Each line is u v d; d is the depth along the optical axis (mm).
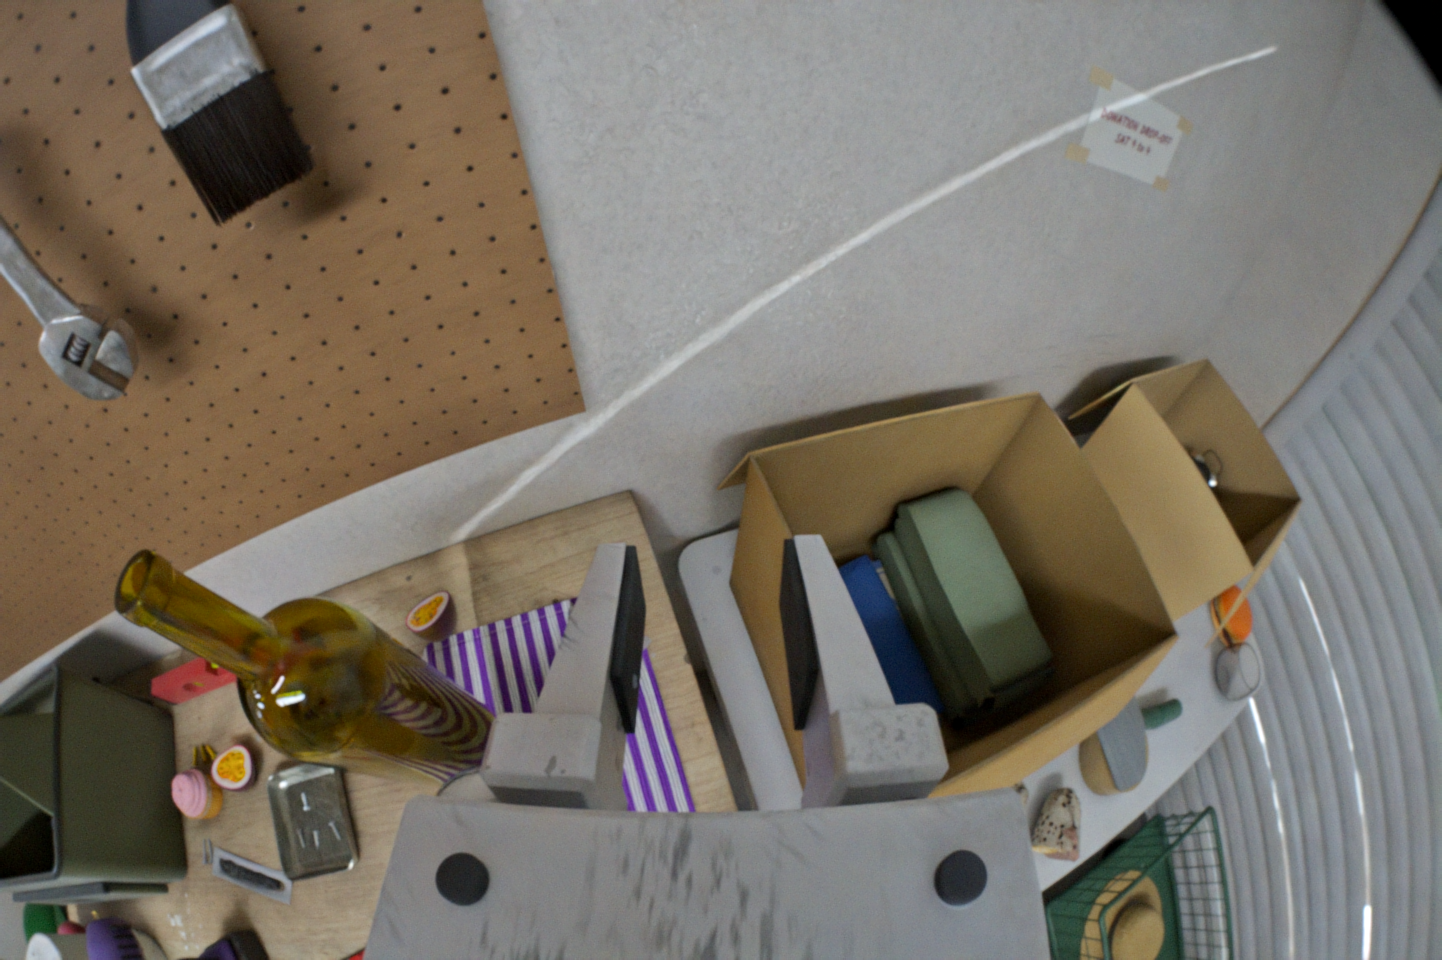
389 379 339
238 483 368
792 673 95
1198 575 395
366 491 470
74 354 164
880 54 183
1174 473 399
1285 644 464
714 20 170
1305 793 367
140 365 237
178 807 500
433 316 305
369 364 321
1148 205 252
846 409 543
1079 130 200
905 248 344
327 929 435
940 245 340
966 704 514
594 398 450
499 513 565
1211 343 455
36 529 292
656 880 50
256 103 113
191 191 163
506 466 501
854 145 254
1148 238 295
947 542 526
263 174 144
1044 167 247
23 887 311
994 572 502
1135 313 420
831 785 64
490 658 525
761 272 358
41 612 378
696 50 189
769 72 203
